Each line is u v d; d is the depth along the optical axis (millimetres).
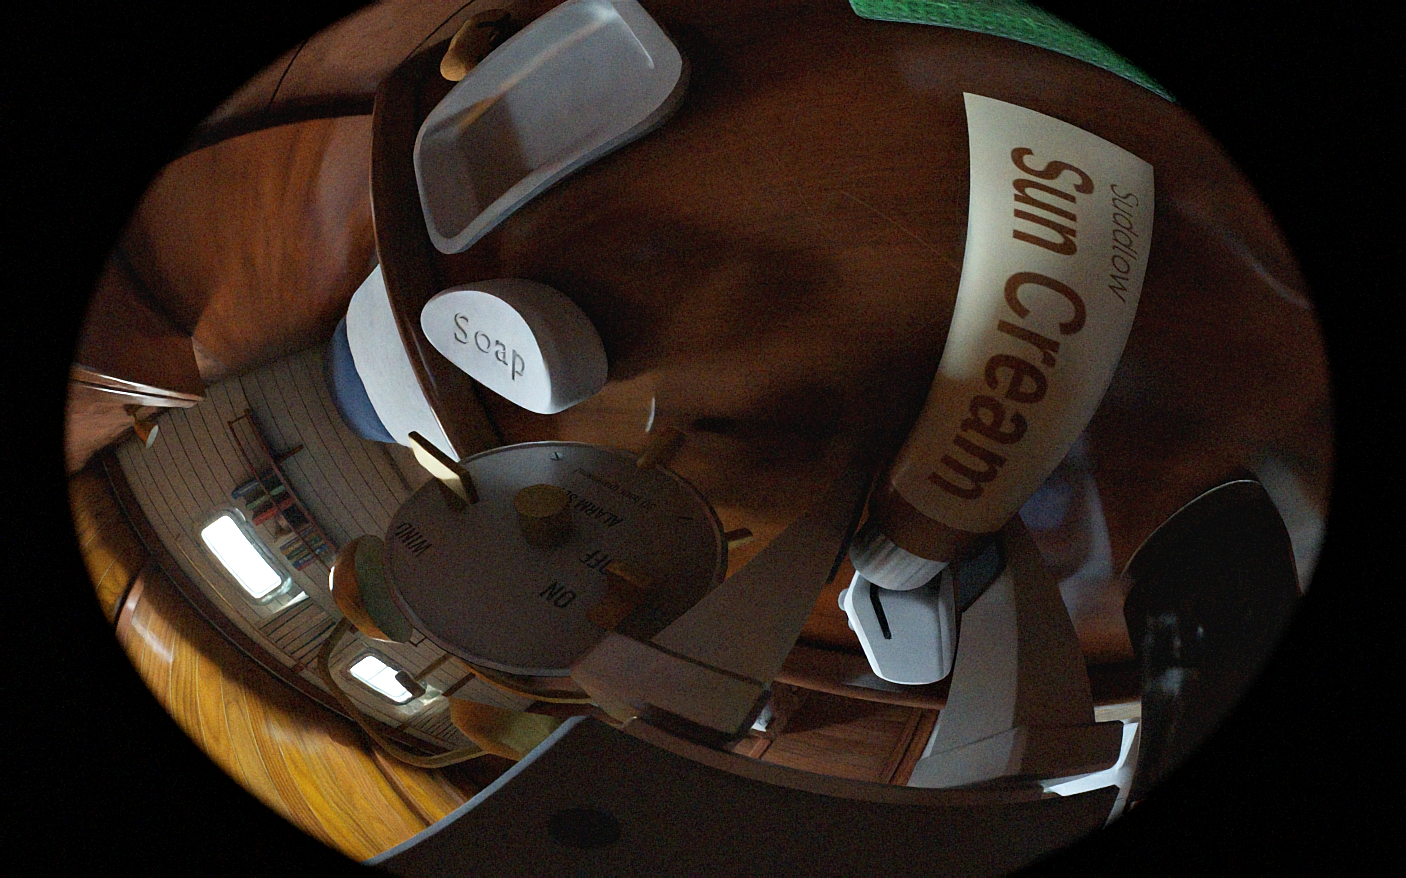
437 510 93
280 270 260
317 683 699
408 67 63
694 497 117
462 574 78
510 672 58
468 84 64
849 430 107
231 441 642
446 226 117
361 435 812
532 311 110
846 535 80
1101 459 69
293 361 836
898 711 1317
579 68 64
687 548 99
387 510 1196
